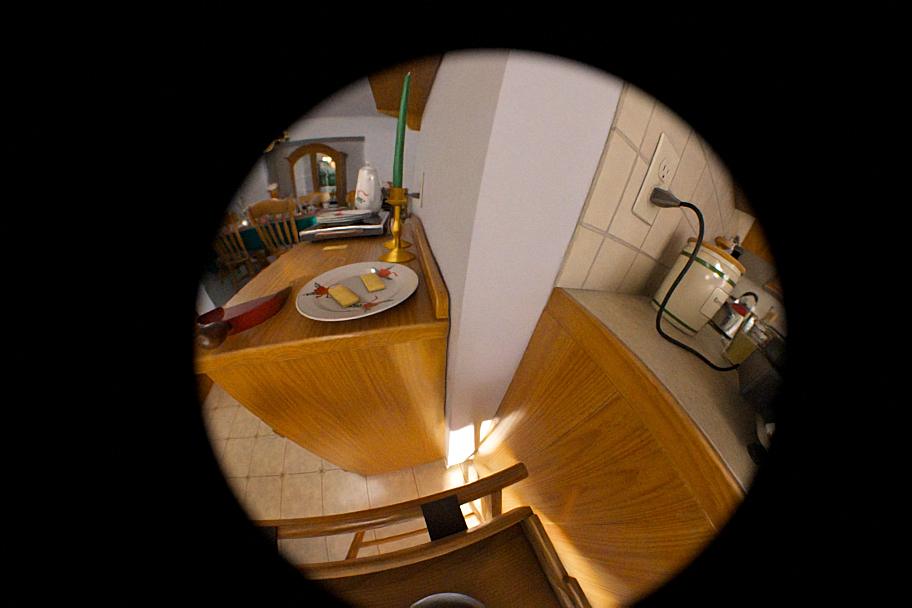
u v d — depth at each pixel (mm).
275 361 175
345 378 252
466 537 144
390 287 277
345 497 562
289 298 219
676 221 220
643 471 137
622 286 292
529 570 141
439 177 251
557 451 264
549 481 288
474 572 135
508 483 238
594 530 188
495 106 82
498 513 247
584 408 211
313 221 1315
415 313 251
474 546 158
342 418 316
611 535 161
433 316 254
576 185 146
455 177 177
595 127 103
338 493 562
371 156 2291
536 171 127
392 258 371
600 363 186
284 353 166
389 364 273
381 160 2424
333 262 336
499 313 236
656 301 291
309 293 214
